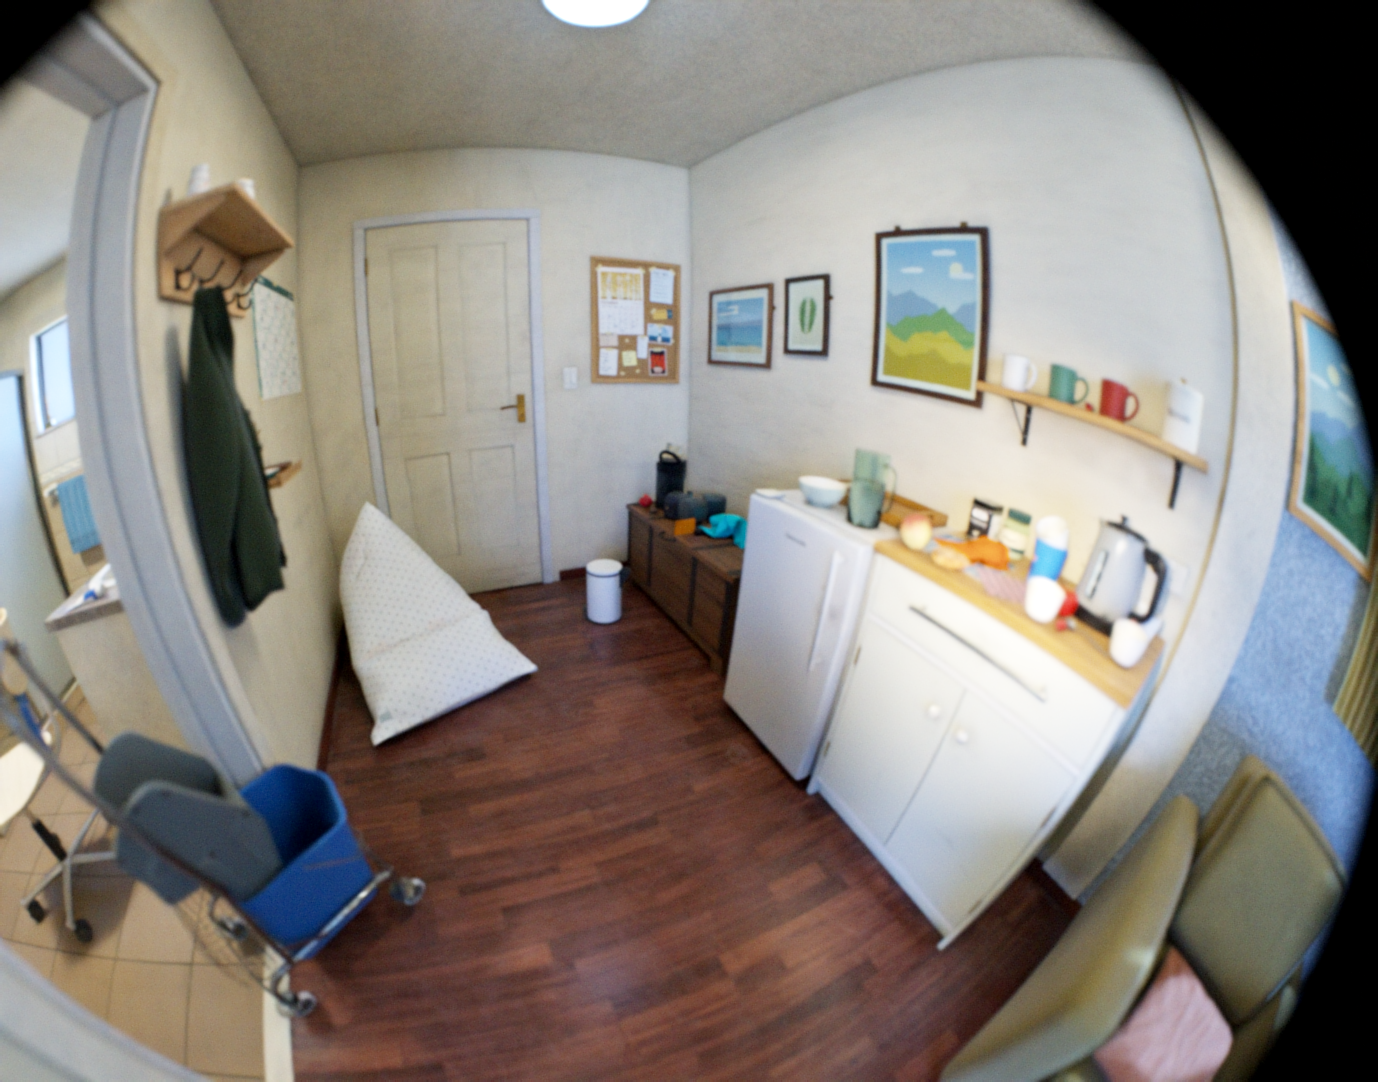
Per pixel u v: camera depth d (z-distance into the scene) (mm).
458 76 940
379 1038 798
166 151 394
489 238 1878
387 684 1719
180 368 744
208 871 643
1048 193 515
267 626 1284
